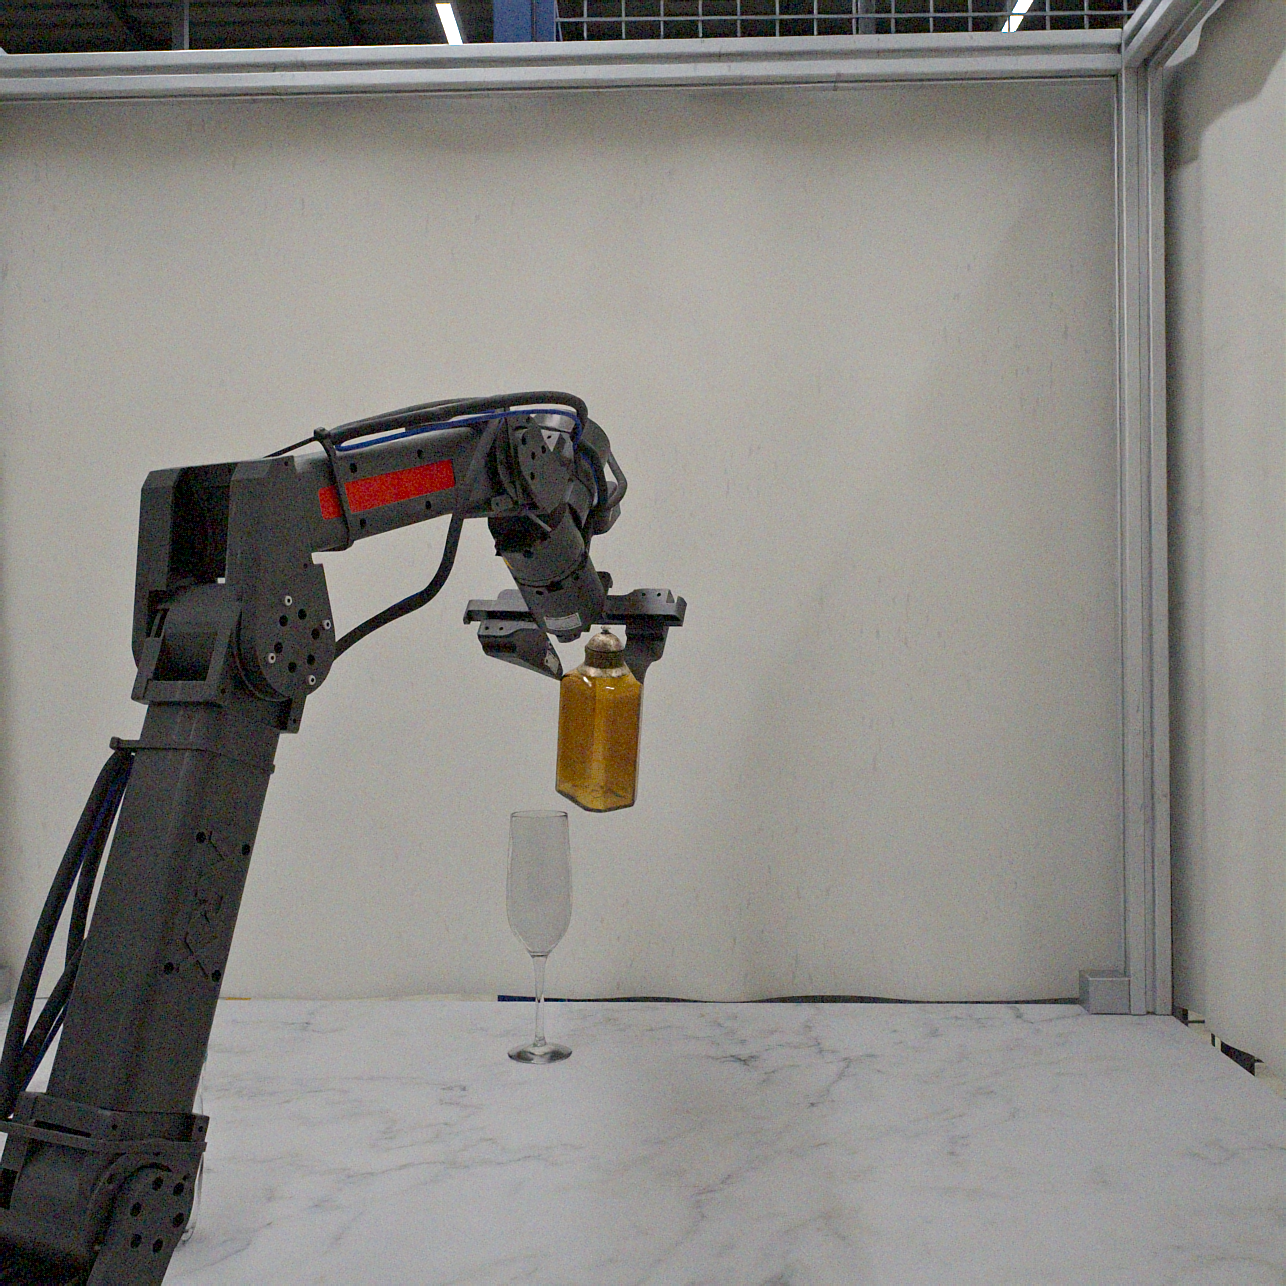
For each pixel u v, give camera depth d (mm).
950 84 1335
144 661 646
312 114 1381
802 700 1372
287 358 1380
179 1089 598
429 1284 748
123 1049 578
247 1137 977
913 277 1361
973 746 1351
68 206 1395
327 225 1379
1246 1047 1170
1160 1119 1005
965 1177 896
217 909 619
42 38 8642
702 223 1366
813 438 1373
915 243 1361
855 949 1372
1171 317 1324
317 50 1331
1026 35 1303
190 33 8509
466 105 1388
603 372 1373
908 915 1354
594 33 8613
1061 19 8383
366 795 1372
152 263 1398
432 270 1386
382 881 1375
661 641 966
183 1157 594
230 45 8680
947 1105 1038
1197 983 1297
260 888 1376
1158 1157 929
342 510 698
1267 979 1128
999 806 1350
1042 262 1360
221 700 620
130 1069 576
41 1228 561
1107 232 1360
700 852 1357
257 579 623
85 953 607
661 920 1371
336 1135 980
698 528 1362
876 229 1369
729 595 1356
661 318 1376
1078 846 1359
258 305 1385
